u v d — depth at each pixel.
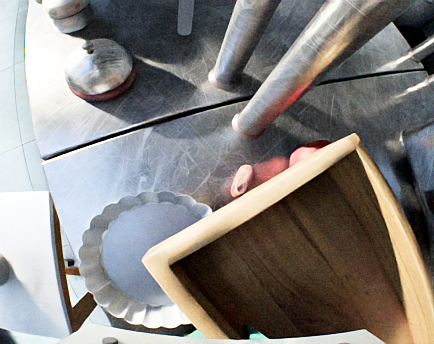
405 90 0.337
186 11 0.283
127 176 0.249
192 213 0.252
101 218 0.219
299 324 0.150
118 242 0.236
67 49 0.257
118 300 0.217
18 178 0.981
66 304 0.375
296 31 0.314
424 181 0.314
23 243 0.359
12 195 0.367
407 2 0.059
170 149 0.260
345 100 0.307
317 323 0.152
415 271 0.136
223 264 0.152
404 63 0.351
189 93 0.272
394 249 0.149
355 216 0.174
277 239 0.161
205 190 0.260
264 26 0.170
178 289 0.106
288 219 0.165
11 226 0.359
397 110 0.325
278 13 0.315
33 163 1.004
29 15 0.253
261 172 0.272
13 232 0.358
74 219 0.234
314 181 0.174
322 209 0.171
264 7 0.144
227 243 0.155
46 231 0.370
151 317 0.214
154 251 0.115
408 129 0.296
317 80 0.141
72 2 0.209
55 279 0.360
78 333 0.073
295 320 0.151
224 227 0.116
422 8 0.932
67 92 0.250
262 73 0.291
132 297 0.229
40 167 1.007
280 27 0.310
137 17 0.278
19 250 0.355
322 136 0.292
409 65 0.354
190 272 0.148
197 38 0.286
